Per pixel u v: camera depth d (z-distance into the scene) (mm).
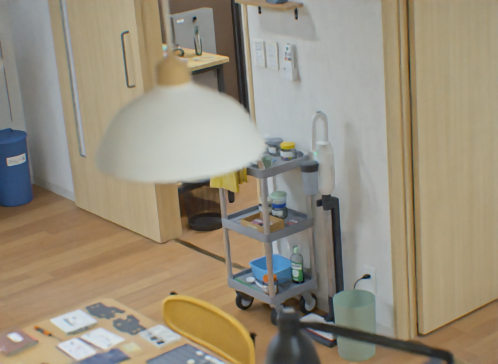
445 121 4605
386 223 4638
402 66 4413
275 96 4986
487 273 5002
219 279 5548
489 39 4666
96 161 2084
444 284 4829
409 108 4504
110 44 5876
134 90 5813
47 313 5334
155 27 5730
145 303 5354
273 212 5028
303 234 5099
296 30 4753
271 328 5007
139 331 3461
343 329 2471
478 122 4738
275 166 4753
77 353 3357
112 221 6382
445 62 4527
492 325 4872
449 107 4601
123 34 5682
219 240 6025
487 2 4608
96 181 6402
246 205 6494
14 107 6960
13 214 6655
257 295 4983
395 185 4551
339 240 4830
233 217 5091
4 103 6912
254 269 5129
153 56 5760
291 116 4936
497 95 4778
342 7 4495
